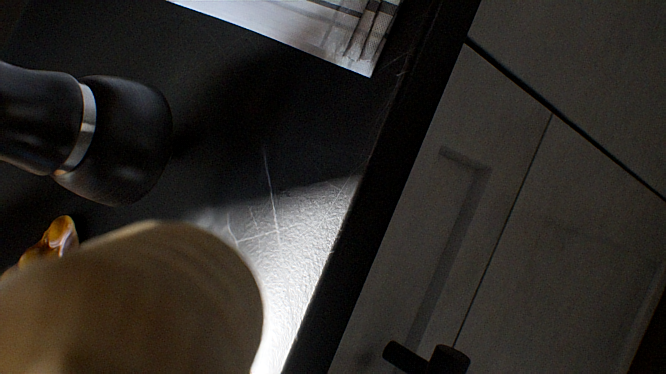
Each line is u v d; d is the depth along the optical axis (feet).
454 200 1.211
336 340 0.880
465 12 0.838
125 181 0.886
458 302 1.326
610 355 2.720
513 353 1.772
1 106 0.753
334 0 0.849
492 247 1.358
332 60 0.859
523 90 1.215
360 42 0.822
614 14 1.421
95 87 0.873
